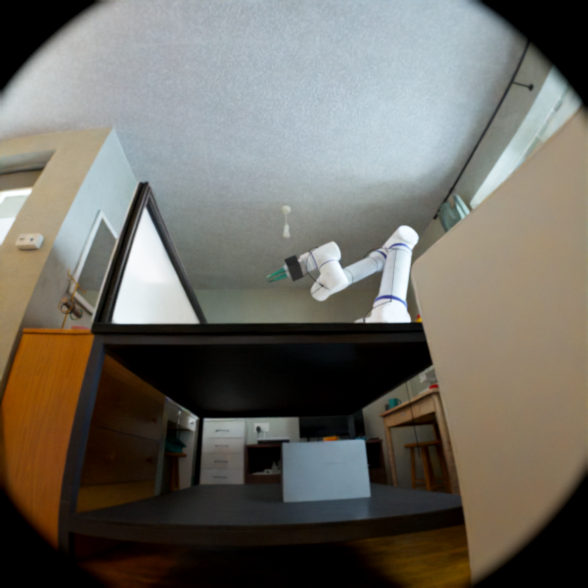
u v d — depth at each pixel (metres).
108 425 1.140
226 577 0.859
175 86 1.723
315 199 2.577
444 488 2.489
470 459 0.598
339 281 1.467
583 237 0.449
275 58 1.617
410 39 1.517
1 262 1.328
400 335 0.921
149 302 1.330
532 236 0.544
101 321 0.880
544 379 0.486
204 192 2.470
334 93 1.806
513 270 0.577
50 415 1.016
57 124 1.845
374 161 2.257
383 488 1.326
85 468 0.957
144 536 0.622
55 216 1.487
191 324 0.892
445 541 1.094
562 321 0.471
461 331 0.683
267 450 2.875
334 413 2.278
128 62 1.569
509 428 0.531
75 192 1.582
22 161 1.837
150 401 1.581
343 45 1.559
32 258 1.346
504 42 1.461
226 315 3.654
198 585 0.775
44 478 0.904
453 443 0.649
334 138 2.085
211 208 2.628
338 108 1.893
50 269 1.377
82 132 1.888
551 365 0.478
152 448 1.569
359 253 3.260
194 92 1.765
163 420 1.854
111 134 1.906
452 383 0.684
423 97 1.818
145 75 1.647
